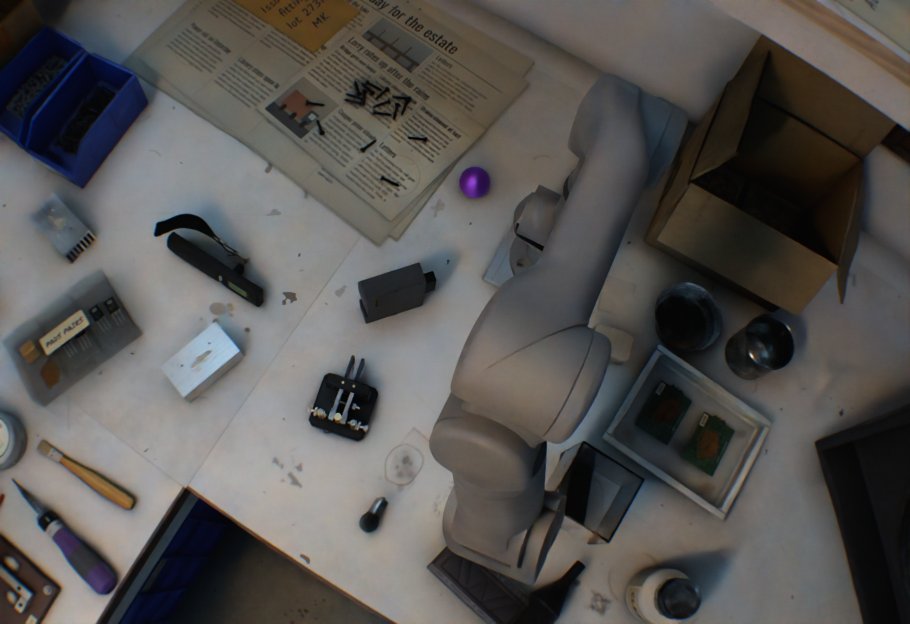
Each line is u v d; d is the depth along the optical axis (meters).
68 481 0.815
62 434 0.834
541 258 0.411
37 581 0.754
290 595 1.544
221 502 0.830
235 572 1.549
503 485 0.433
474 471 0.430
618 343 0.928
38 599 0.746
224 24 1.070
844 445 0.867
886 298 1.020
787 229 1.010
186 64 1.038
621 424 0.909
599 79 0.511
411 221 0.983
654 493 0.885
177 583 1.399
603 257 0.406
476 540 0.531
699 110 1.062
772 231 0.836
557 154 1.045
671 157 0.498
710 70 0.982
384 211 0.977
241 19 1.076
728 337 0.970
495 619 0.779
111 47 1.044
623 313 0.967
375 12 1.102
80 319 0.849
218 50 1.051
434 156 1.015
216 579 1.538
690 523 0.875
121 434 0.844
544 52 1.111
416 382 0.907
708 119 0.926
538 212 0.845
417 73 1.067
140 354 0.883
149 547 0.808
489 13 1.129
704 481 0.892
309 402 0.885
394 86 1.052
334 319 0.925
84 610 0.761
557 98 1.081
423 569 0.827
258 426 0.868
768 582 0.854
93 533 0.797
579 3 1.013
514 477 0.420
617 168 0.424
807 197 1.020
